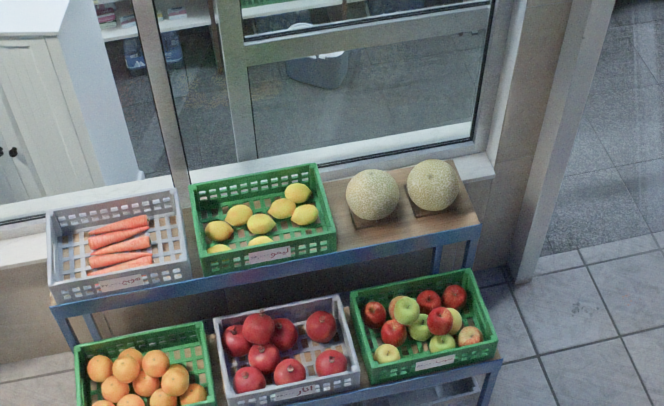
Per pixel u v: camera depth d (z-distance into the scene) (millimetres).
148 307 2834
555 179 2644
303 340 2458
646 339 2937
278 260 2292
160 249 2339
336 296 2432
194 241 2361
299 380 2304
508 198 2821
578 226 3248
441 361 2349
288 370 2301
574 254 3170
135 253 2311
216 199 2422
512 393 2820
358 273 2960
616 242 3200
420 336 2406
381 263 2945
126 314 2837
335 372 2315
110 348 2384
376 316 2428
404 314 2362
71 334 2338
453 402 2600
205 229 2328
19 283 2584
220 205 2432
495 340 2336
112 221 2393
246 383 2284
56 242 2341
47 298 2673
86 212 2341
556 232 3232
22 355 2887
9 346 2829
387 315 2501
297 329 2475
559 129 2459
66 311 2244
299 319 2482
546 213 2778
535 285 3085
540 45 2307
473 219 2398
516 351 2918
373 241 2355
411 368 2342
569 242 3202
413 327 2410
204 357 2315
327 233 2250
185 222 2403
